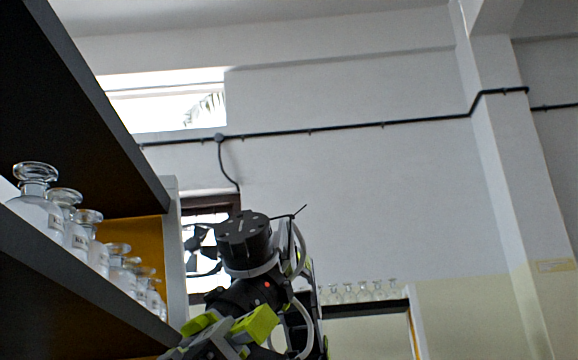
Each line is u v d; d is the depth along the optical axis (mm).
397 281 3084
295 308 863
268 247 568
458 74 3607
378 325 2993
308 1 3598
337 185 3322
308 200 3288
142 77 3645
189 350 499
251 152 3424
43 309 717
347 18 3736
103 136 950
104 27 3658
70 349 997
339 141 3439
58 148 974
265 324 477
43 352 997
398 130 3459
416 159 3377
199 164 3399
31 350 967
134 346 1037
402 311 2699
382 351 2940
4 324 771
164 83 3723
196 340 503
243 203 3291
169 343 1085
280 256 640
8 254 518
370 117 3501
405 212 3244
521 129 3157
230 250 550
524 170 3058
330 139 3446
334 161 3386
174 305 1208
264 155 3413
